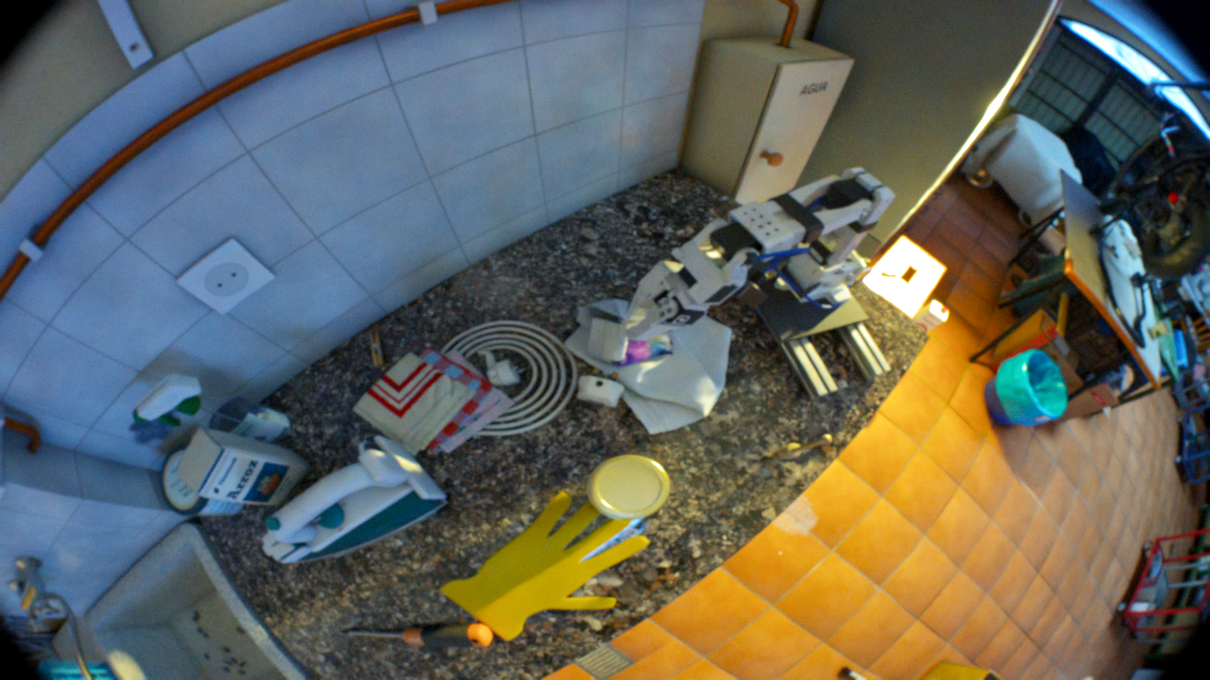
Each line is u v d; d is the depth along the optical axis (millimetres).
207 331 345
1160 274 552
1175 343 801
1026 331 1312
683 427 492
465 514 435
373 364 529
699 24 413
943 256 1814
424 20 217
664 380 508
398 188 403
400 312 571
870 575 1067
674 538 424
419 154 382
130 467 330
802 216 312
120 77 91
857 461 1288
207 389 396
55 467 182
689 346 541
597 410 502
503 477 459
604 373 502
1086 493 1081
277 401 497
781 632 986
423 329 557
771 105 497
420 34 249
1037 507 1102
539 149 491
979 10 244
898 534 1136
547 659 344
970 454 1270
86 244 162
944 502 1180
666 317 365
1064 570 889
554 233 645
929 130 544
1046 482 1157
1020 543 1030
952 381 1439
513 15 281
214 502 357
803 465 465
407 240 480
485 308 574
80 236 152
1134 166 718
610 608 381
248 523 402
